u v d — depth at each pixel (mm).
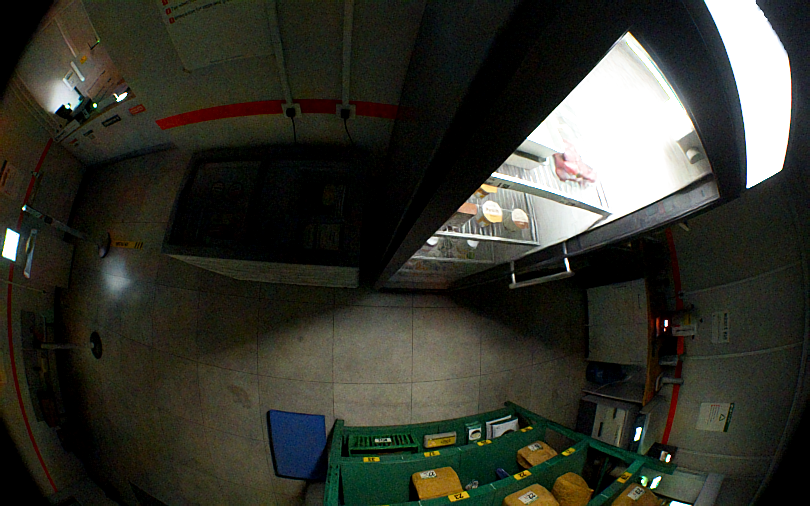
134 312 1150
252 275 1194
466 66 183
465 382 1659
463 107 214
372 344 1604
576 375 1879
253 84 606
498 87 133
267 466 1152
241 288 1492
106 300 1037
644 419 947
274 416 1205
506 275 952
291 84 650
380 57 581
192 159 809
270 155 902
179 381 1154
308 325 1543
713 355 621
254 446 1183
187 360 1229
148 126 1138
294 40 472
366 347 1590
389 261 691
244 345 1396
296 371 1440
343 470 866
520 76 113
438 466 960
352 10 394
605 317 1741
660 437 856
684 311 992
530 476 662
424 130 350
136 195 1364
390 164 856
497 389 1691
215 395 1224
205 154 829
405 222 471
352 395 1478
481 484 955
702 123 65
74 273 857
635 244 1764
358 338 1595
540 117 146
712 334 693
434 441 1285
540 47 87
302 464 1137
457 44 200
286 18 386
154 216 1397
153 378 1067
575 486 548
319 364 1490
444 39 244
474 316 1809
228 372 1308
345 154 970
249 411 1265
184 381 1170
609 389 1590
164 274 1331
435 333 1714
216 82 537
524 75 111
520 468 1020
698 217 950
